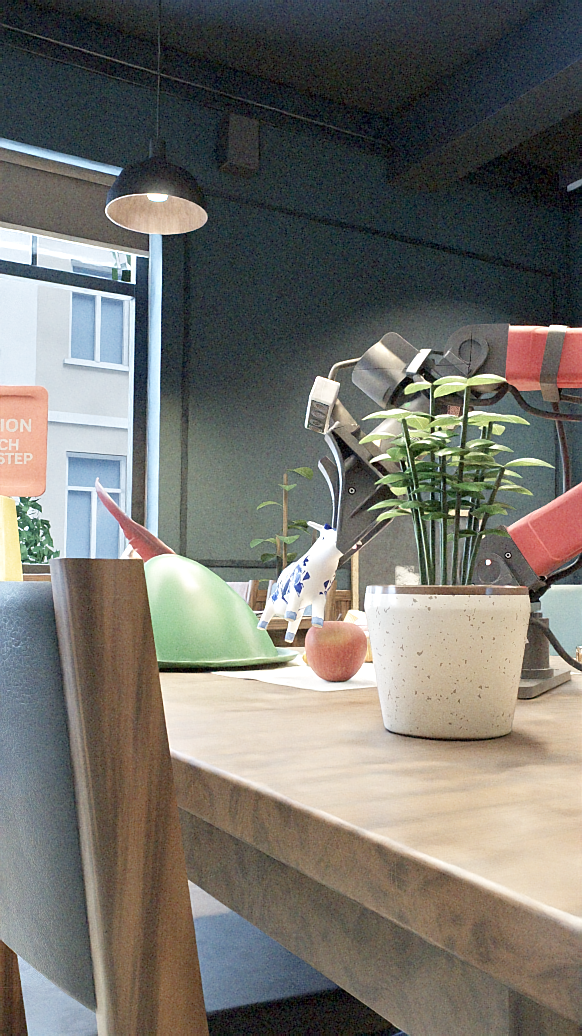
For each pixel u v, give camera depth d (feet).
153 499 12.523
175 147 12.831
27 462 6.839
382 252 14.546
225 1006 2.812
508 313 15.839
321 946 1.622
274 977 3.018
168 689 2.862
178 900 1.048
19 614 1.139
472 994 1.286
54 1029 2.669
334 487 3.232
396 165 14.465
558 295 16.478
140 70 12.566
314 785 1.523
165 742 1.051
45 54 11.924
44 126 11.908
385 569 14.162
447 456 2.256
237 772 1.622
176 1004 1.040
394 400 3.204
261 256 13.424
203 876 2.048
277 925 1.758
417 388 2.264
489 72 12.673
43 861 1.153
